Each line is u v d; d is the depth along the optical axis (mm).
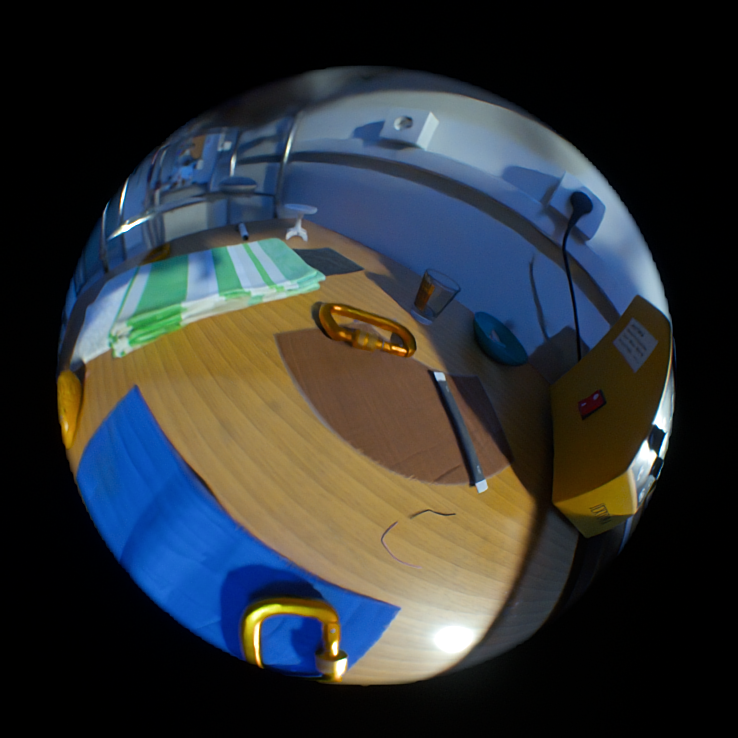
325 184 354
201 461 83
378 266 322
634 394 67
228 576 51
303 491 95
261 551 67
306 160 327
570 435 137
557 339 259
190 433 89
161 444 75
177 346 116
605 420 97
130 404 75
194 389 105
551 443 186
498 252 258
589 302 186
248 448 98
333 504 95
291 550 73
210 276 162
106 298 94
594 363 145
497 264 271
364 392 147
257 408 115
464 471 129
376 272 300
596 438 99
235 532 68
